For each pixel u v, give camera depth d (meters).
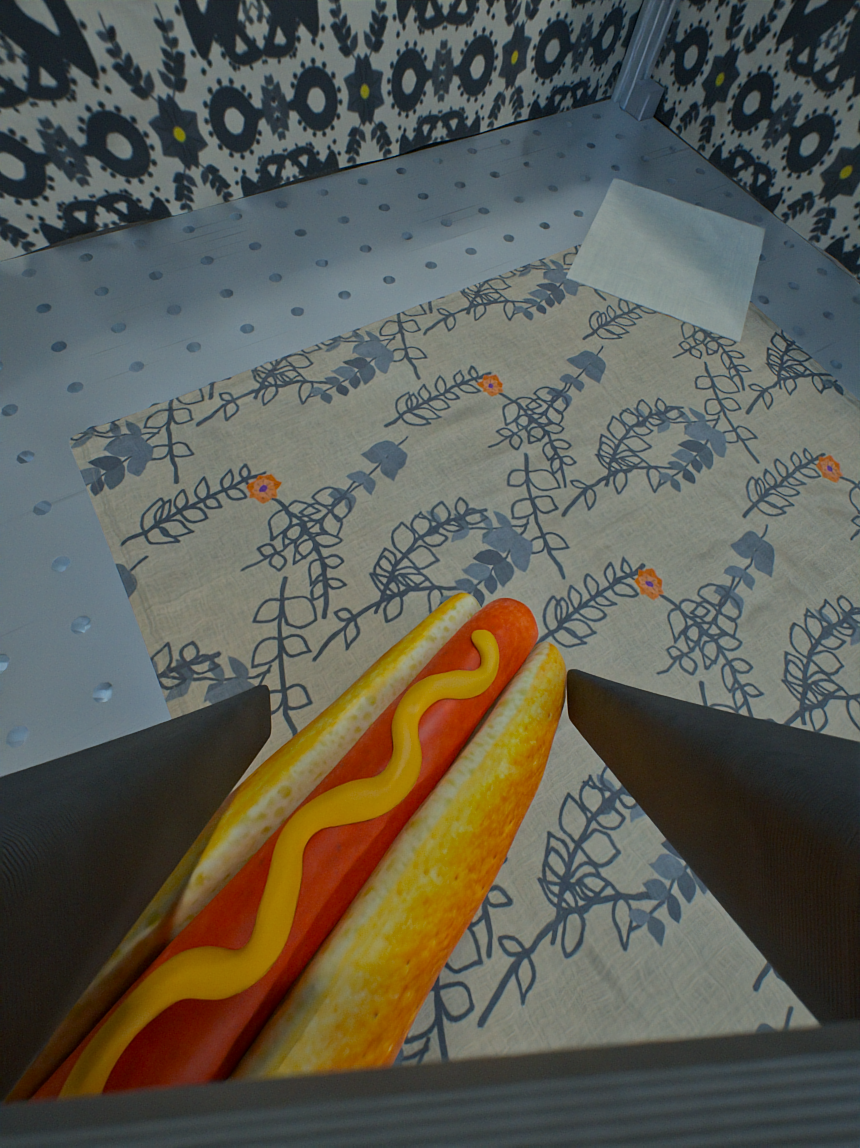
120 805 0.050
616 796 0.251
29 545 0.281
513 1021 0.212
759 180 0.477
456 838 0.076
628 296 0.407
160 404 0.327
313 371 0.350
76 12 0.288
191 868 0.071
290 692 0.259
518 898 0.230
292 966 0.064
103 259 0.379
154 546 0.286
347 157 0.446
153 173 0.374
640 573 0.303
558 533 0.312
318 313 0.374
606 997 0.218
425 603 0.285
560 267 0.418
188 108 0.352
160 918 0.066
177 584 0.278
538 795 0.249
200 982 0.057
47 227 0.371
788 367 0.390
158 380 0.336
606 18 0.463
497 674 0.096
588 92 0.522
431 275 0.402
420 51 0.405
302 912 0.066
